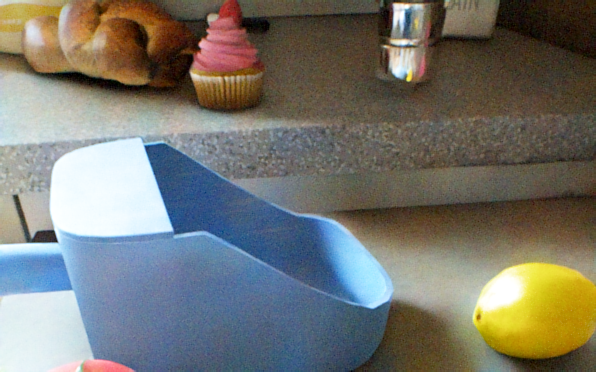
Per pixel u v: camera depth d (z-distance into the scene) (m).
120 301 0.233
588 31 0.615
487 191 0.524
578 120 0.448
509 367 0.307
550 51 0.647
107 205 0.236
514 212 0.463
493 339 0.297
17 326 0.350
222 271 0.233
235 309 0.247
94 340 0.256
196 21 0.901
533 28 0.719
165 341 0.249
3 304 0.370
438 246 0.419
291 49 0.685
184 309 0.240
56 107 0.497
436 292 0.369
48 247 0.268
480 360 0.312
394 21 0.452
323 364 0.284
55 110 0.489
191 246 0.222
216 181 0.334
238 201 0.346
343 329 0.273
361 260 0.324
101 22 0.536
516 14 0.755
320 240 0.364
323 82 0.544
